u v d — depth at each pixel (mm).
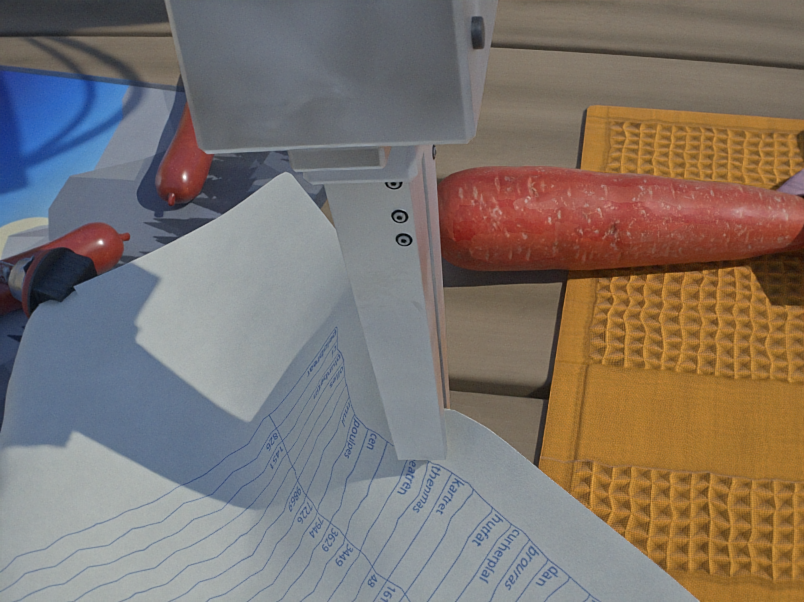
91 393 377
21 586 327
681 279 434
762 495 359
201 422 373
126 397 378
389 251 246
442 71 193
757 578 337
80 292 403
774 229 418
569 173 421
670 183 421
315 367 354
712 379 397
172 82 562
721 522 353
